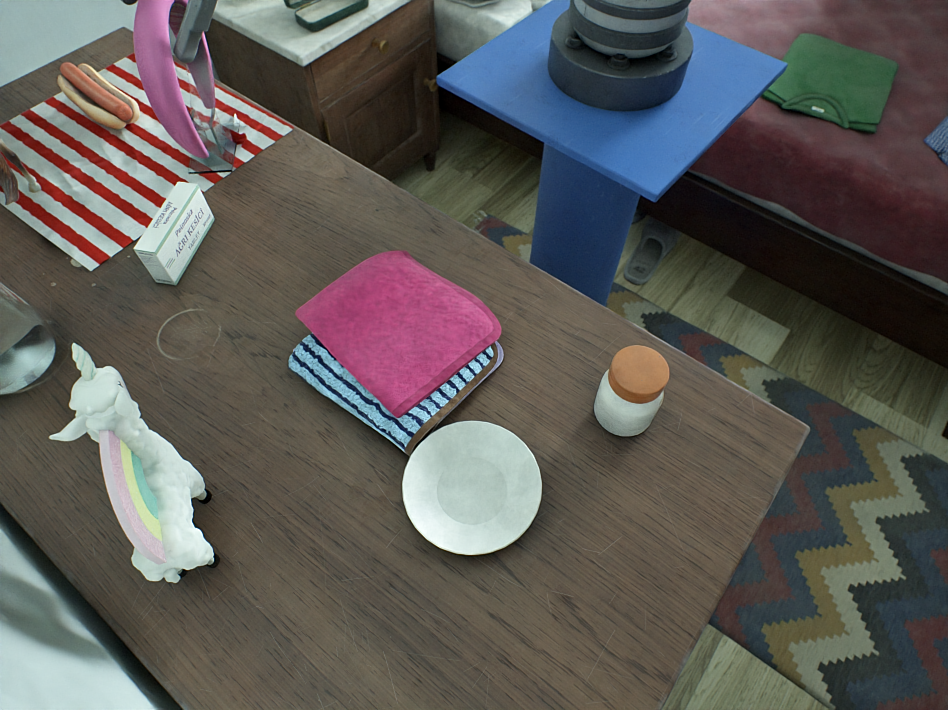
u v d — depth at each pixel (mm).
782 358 1593
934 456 1442
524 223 1843
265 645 433
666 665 430
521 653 433
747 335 1631
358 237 645
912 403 1526
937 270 1238
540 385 551
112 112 703
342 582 457
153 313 588
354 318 545
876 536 1338
